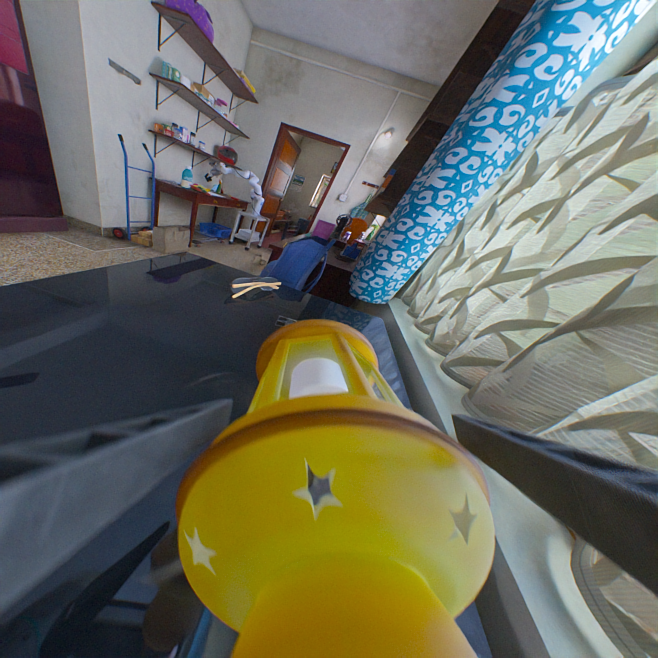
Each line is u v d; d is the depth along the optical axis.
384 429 0.056
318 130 2.561
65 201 1.856
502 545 0.185
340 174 2.753
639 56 0.437
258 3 1.927
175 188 2.094
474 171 0.460
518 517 0.211
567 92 0.408
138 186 2.024
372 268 0.617
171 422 0.052
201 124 2.286
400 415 0.059
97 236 1.935
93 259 1.559
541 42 0.364
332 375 0.121
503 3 0.552
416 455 0.052
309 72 2.316
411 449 0.052
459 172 0.465
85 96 1.406
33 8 1.224
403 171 0.775
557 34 0.355
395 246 0.567
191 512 0.052
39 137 1.427
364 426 0.056
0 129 1.272
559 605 0.161
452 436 0.279
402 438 0.054
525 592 0.162
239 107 2.592
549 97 0.398
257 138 2.722
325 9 1.770
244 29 2.152
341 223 1.601
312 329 0.144
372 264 0.617
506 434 0.053
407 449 0.052
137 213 2.163
